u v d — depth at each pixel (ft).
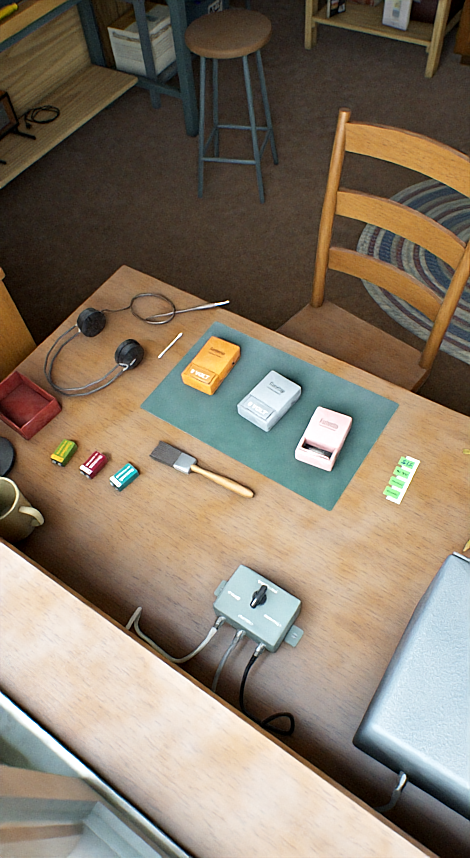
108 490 3.456
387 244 7.877
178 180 9.050
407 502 3.258
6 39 6.097
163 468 3.503
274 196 8.653
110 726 2.122
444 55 10.285
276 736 2.705
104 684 2.200
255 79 10.389
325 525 3.227
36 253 8.424
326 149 9.141
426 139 3.926
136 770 2.042
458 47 9.743
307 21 10.414
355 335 5.179
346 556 3.125
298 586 3.062
